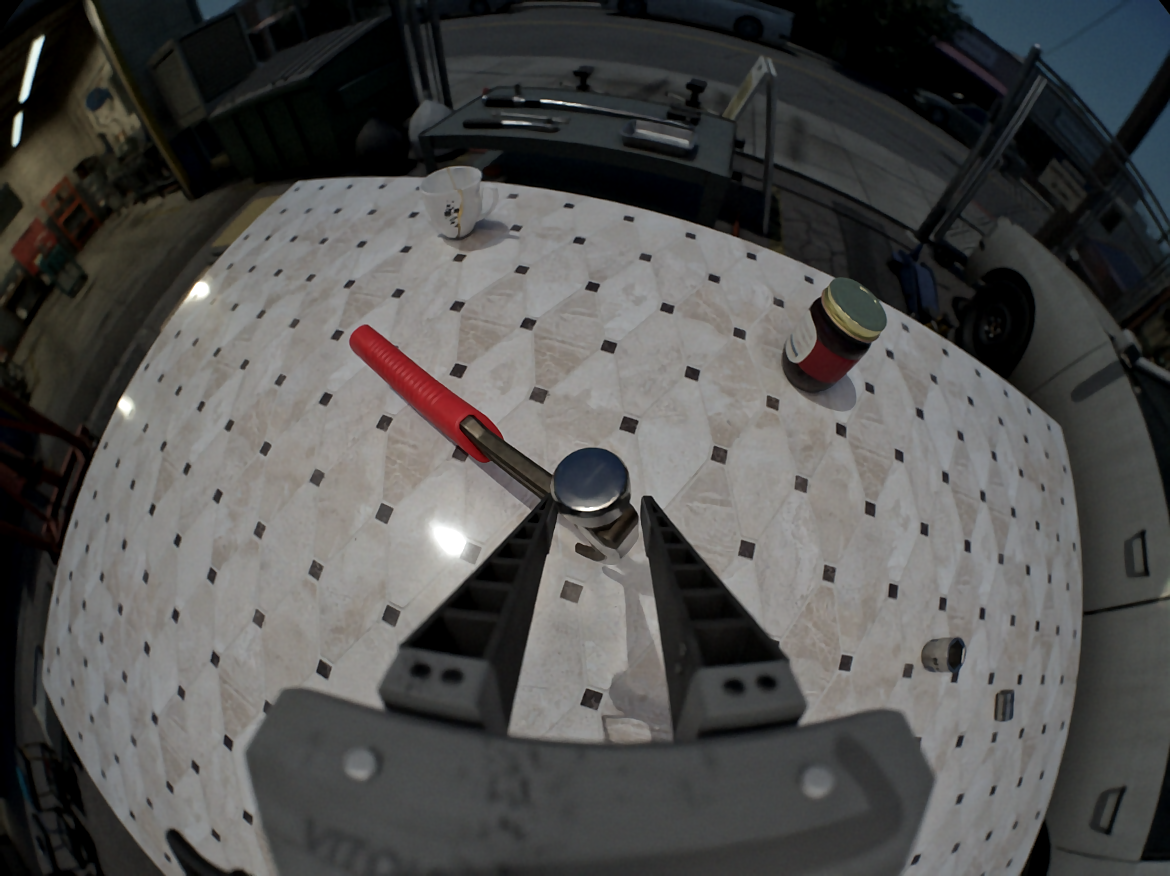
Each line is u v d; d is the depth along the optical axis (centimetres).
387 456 36.2
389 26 148.5
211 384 38.9
